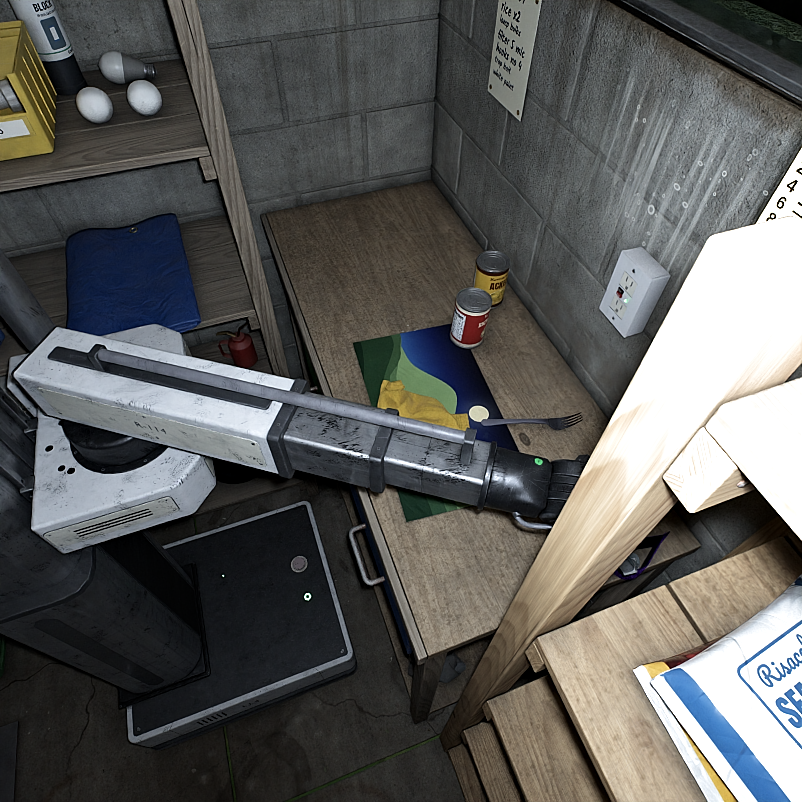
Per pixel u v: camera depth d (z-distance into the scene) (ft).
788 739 1.265
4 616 2.741
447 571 2.889
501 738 2.496
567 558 1.262
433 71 4.479
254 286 3.867
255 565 5.072
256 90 4.119
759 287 0.596
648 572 3.292
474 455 2.061
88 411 2.302
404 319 4.058
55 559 2.740
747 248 0.624
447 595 2.811
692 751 1.430
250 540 5.222
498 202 4.125
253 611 4.817
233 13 3.711
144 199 4.449
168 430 2.232
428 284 4.301
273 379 2.222
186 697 4.402
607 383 3.423
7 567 2.569
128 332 3.098
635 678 1.570
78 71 3.405
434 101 4.680
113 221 4.496
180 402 2.149
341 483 6.129
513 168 3.787
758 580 1.744
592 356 3.498
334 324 4.026
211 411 2.122
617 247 2.978
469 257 4.508
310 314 4.091
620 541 1.103
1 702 5.112
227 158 3.126
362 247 4.589
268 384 2.206
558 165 3.287
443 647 2.657
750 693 1.328
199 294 4.132
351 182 4.992
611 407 3.457
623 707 1.525
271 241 4.644
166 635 3.885
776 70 2.009
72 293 4.016
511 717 2.533
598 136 2.883
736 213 2.230
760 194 2.117
